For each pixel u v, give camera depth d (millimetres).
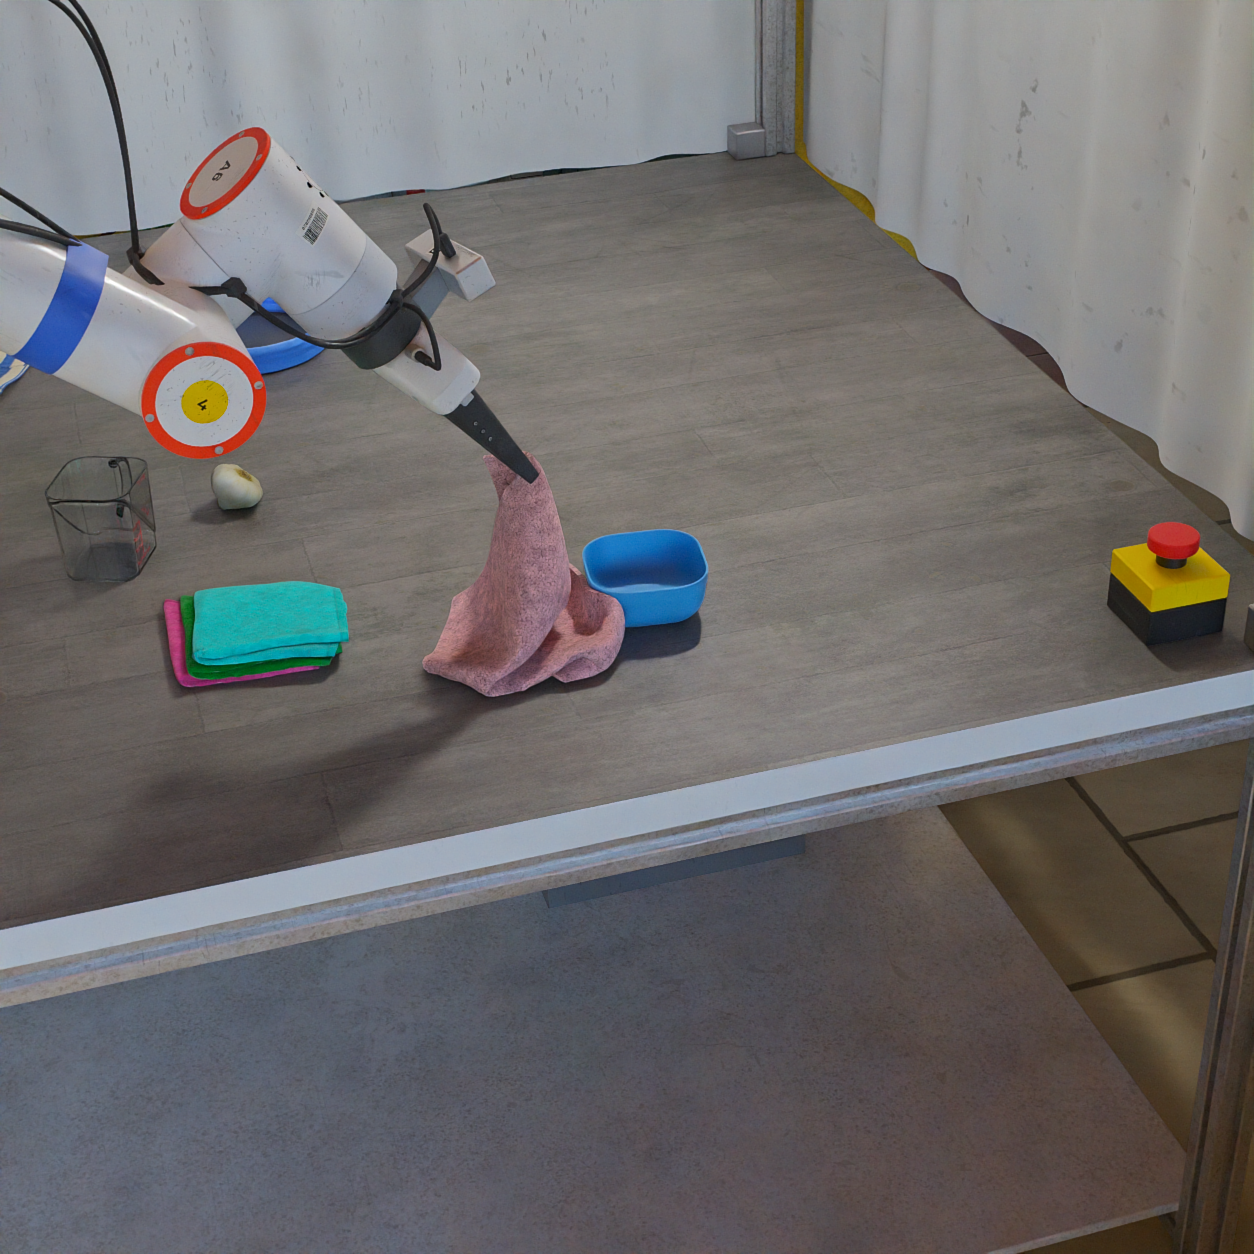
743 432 1967
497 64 2530
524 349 2149
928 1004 2239
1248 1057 1852
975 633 1647
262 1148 2094
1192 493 3676
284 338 2183
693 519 1824
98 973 1430
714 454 1930
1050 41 1958
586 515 1838
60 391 2101
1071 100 1946
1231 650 1612
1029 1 1966
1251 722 1632
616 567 1724
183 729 1572
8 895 1408
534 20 2515
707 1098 2131
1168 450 1864
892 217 2385
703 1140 2081
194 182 1396
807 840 2491
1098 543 1762
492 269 2340
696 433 1968
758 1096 2130
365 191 2556
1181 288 1808
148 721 1583
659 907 2394
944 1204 1999
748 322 2187
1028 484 1857
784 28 2550
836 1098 2124
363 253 1418
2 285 1221
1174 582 1599
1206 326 1769
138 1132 2119
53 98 2389
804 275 2292
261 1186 2050
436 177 2564
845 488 1863
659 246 2382
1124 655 1612
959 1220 1981
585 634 1644
